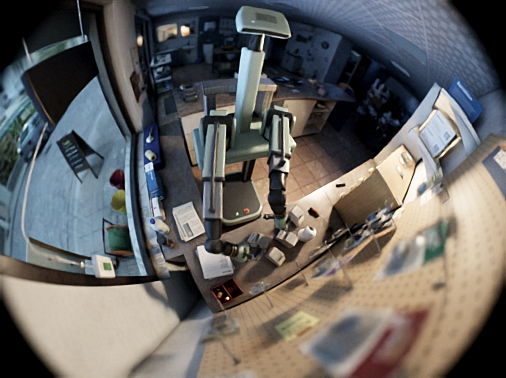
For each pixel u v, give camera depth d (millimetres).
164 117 2446
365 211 713
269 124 781
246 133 876
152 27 2075
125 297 304
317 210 924
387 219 376
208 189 564
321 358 64
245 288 653
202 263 671
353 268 362
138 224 906
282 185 569
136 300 355
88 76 215
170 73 2622
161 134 1444
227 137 736
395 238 304
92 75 242
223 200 1552
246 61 495
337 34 2357
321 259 700
